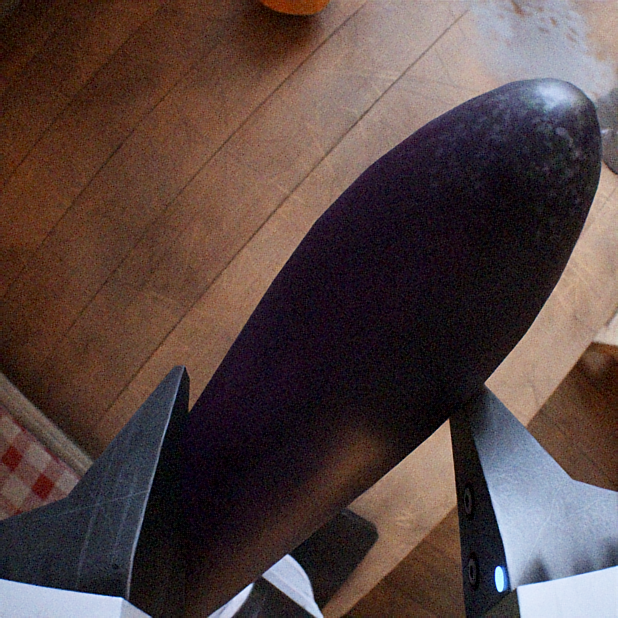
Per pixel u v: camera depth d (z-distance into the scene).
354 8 0.385
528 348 0.394
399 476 0.395
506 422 0.106
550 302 0.394
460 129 0.084
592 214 0.393
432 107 0.388
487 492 0.092
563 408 1.228
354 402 0.099
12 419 0.353
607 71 0.390
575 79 0.389
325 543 0.380
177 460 0.115
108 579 0.079
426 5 0.386
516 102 0.078
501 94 0.081
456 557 1.233
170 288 0.389
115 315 0.388
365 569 0.397
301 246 0.106
